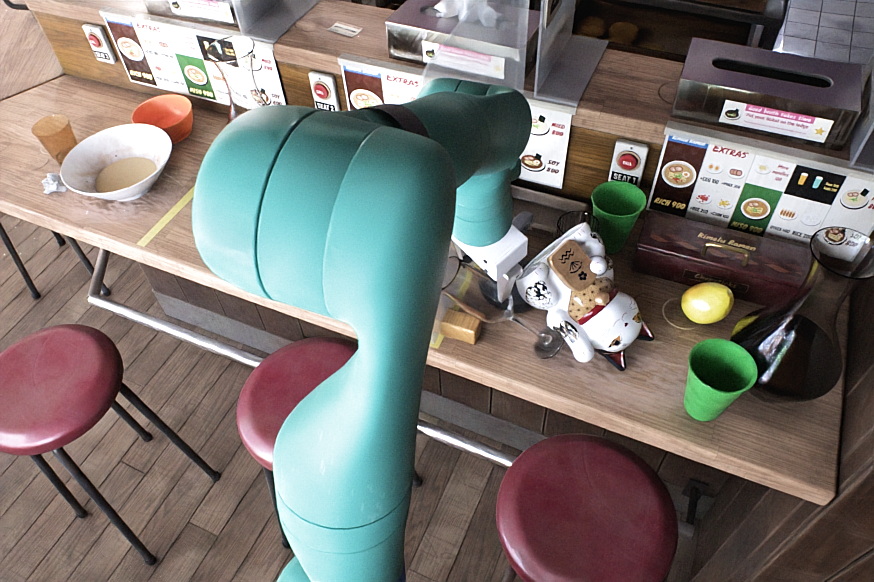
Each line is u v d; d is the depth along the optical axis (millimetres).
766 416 905
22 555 1743
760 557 1079
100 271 2093
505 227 715
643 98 1057
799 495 861
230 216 271
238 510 1795
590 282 914
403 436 371
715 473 1531
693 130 998
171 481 1860
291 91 1304
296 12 1302
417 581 1652
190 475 1869
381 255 261
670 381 949
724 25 2177
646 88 1074
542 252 1010
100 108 1482
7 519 1810
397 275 268
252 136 274
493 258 736
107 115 1462
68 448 1944
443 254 297
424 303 299
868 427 804
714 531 1507
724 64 1054
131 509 1812
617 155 1070
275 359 1361
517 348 1000
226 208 271
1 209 1317
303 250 267
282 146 272
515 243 740
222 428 1960
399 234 260
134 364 2128
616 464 1175
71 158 1259
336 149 269
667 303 1040
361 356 307
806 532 917
